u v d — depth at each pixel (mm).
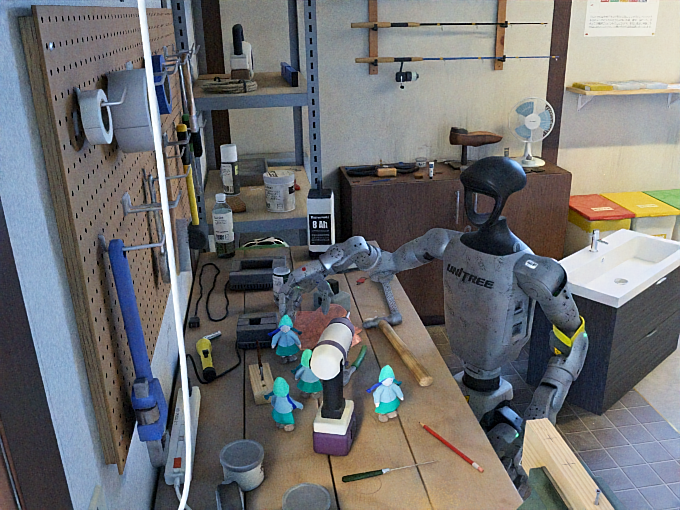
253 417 1283
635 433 2550
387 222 3165
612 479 2306
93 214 762
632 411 2689
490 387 1517
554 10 3312
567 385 1362
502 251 1368
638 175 3737
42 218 647
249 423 1265
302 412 1296
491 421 1516
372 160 3474
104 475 803
